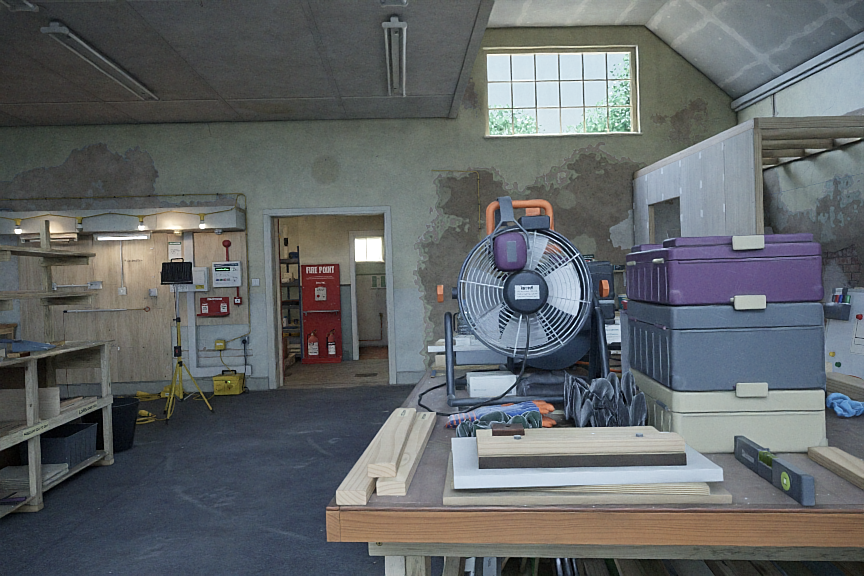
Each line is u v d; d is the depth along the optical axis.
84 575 2.874
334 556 2.988
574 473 0.914
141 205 7.675
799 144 6.160
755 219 5.231
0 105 6.730
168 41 5.122
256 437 5.351
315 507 3.645
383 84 6.432
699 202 6.181
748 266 1.115
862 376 3.280
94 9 4.492
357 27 4.962
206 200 7.708
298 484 4.070
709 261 1.118
